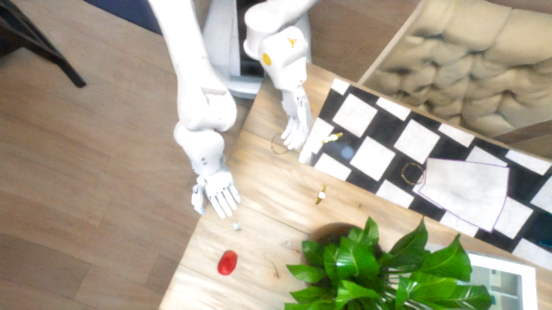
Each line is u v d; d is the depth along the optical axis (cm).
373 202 98.8
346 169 99.3
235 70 136.1
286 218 98.4
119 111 177.9
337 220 98.5
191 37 65.8
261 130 100.1
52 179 175.5
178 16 66.6
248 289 97.1
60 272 172.6
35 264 172.9
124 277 172.5
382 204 98.8
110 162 176.2
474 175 99.3
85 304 171.7
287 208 98.6
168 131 177.3
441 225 98.5
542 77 85.8
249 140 99.8
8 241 173.6
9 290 172.2
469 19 79.6
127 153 176.5
